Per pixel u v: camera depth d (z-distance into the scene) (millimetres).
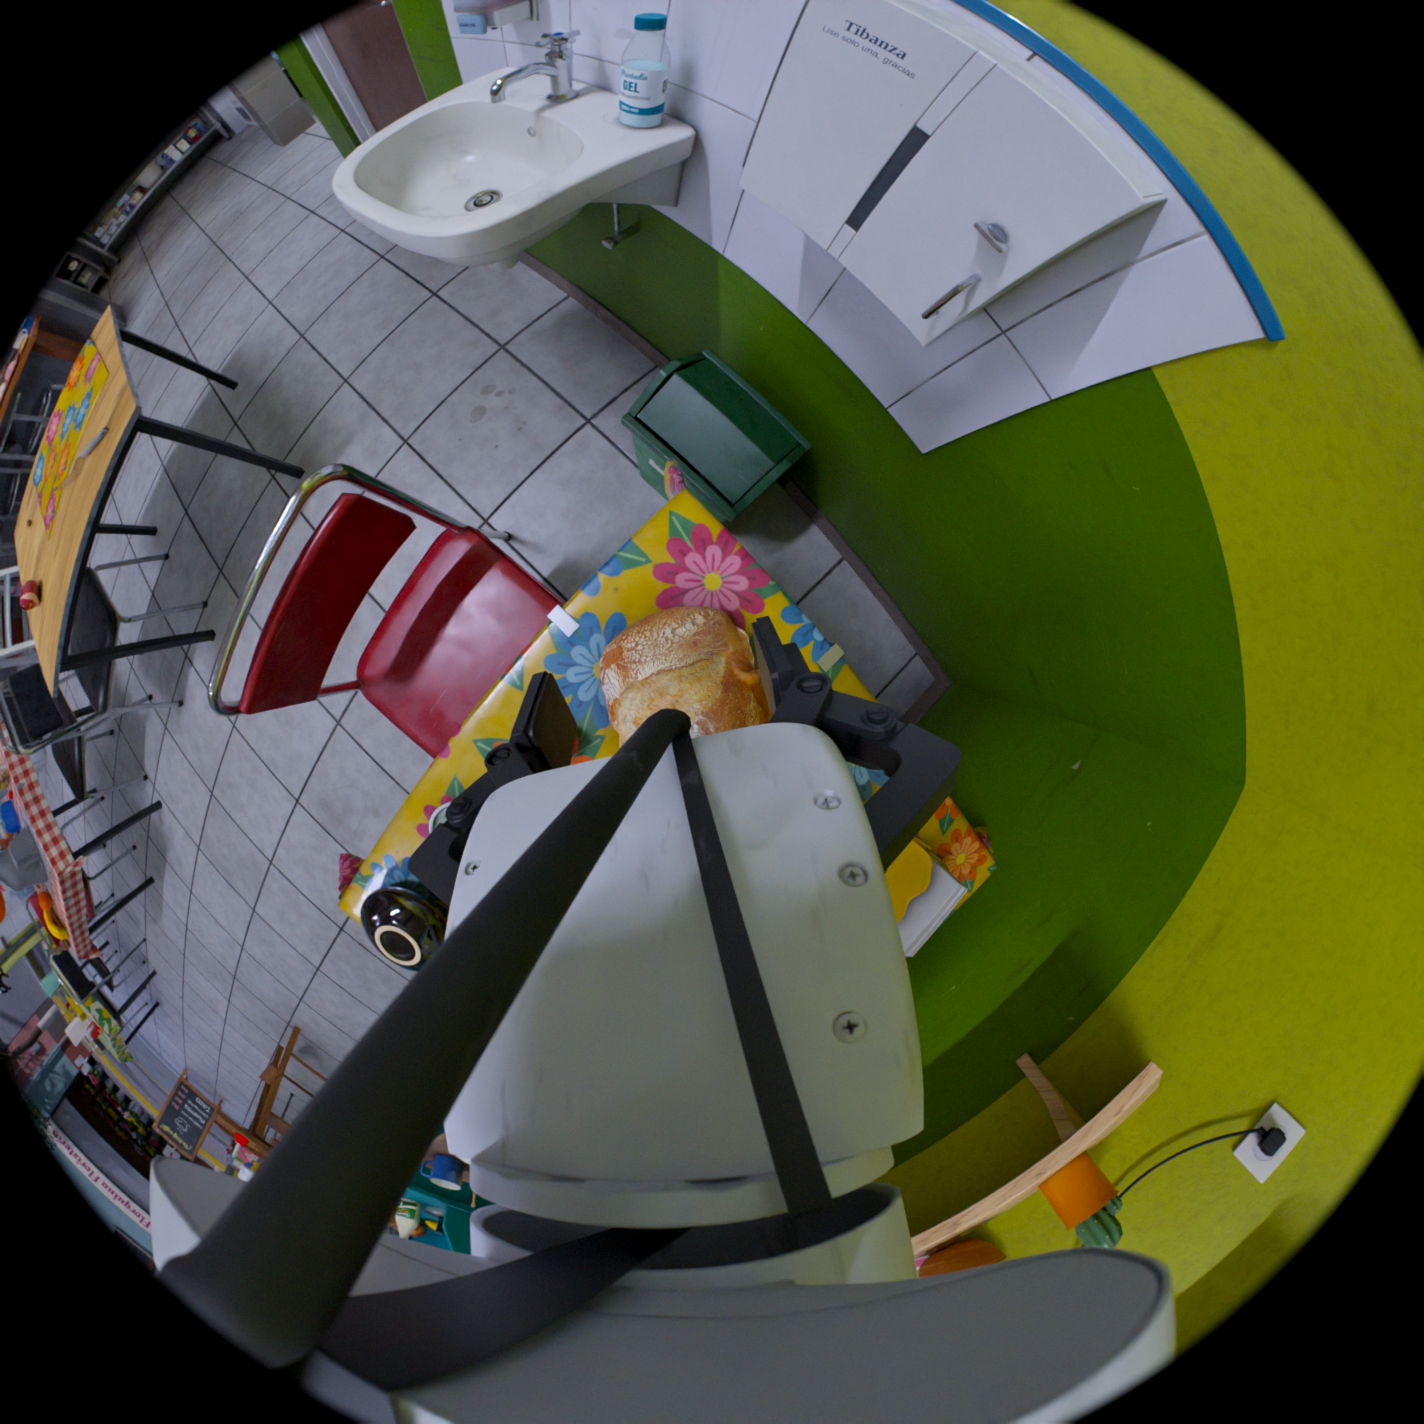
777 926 70
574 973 67
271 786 1111
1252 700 337
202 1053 1273
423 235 254
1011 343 338
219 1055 1302
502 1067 55
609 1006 62
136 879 982
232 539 893
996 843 829
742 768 101
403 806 498
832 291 460
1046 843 728
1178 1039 287
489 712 493
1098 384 291
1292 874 257
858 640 1340
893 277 284
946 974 701
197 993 1186
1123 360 236
